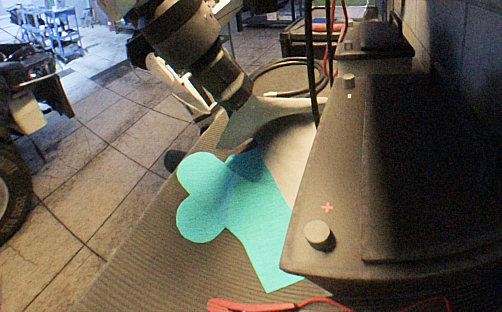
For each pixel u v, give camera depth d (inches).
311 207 4.06
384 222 3.61
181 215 3.62
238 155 9.85
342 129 7.85
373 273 2.27
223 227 4.50
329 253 2.69
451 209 3.92
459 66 18.19
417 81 11.44
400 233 3.28
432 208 4.04
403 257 2.61
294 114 13.99
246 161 9.67
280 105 11.87
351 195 4.74
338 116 8.70
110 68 40.84
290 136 12.16
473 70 15.60
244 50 102.43
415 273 2.30
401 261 2.66
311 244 2.70
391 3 68.21
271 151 10.82
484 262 2.42
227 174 8.14
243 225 5.22
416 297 3.10
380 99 9.60
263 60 93.40
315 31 34.57
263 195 7.67
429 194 4.53
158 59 15.37
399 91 10.38
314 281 2.32
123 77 41.55
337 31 34.50
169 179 5.42
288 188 8.75
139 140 22.43
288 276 3.28
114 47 59.34
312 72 7.75
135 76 47.06
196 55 6.28
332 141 7.07
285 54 31.12
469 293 2.98
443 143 6.67
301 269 2.02
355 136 7.50
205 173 7.43
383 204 4.19
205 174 7.35
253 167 9.48
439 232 3.27
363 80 12.24
